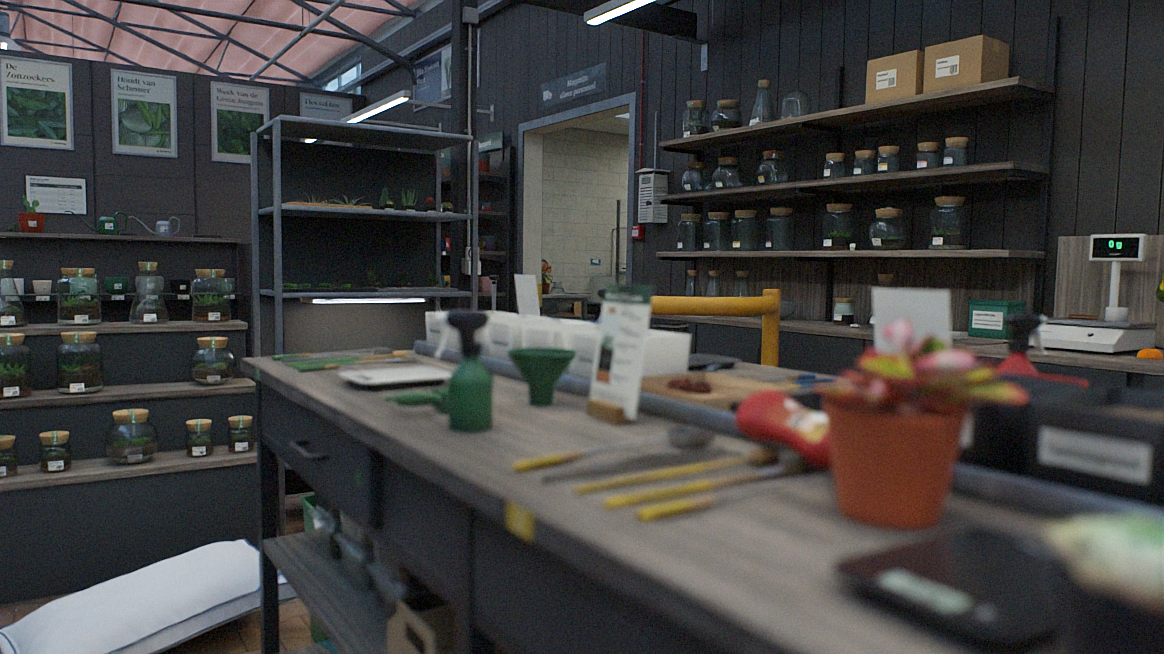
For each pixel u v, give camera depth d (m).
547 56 6.432
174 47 12.830
